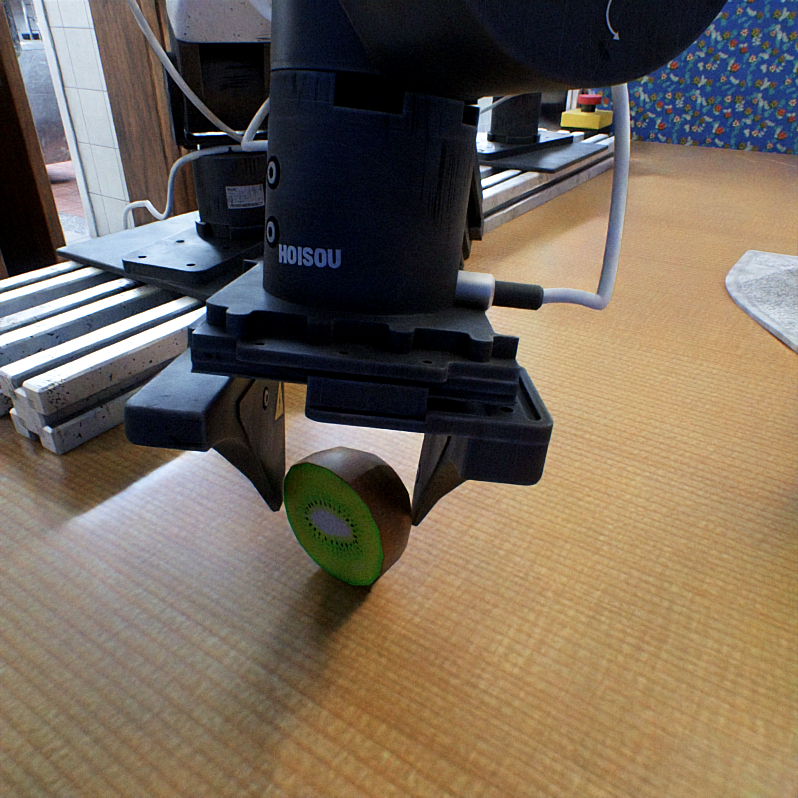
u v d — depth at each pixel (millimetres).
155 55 2575
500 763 205
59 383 332
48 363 350
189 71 404
